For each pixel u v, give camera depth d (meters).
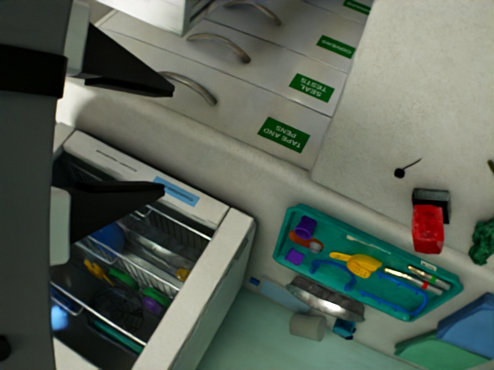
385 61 0.385
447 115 0.394
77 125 0.855
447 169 0.451
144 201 0.129
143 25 0.840
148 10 0.458
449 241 0.551
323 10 0.929
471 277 0.589
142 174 0.766
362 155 0.509
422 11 0.321
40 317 0.078
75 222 0.108
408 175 0.494
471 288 0.612
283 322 1.103
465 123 0.389
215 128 0.693
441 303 0.655
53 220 0.100
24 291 0.074
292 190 0.650
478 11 0.288
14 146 0.069
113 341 0.968
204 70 0.771
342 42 0.862
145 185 0.129
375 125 0.459
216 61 0.788
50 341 0.080
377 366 1.046
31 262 0.075
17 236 0.072
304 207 0.657
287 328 1.094
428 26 0.329
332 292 0.877
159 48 0.799
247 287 1.143
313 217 0.640
